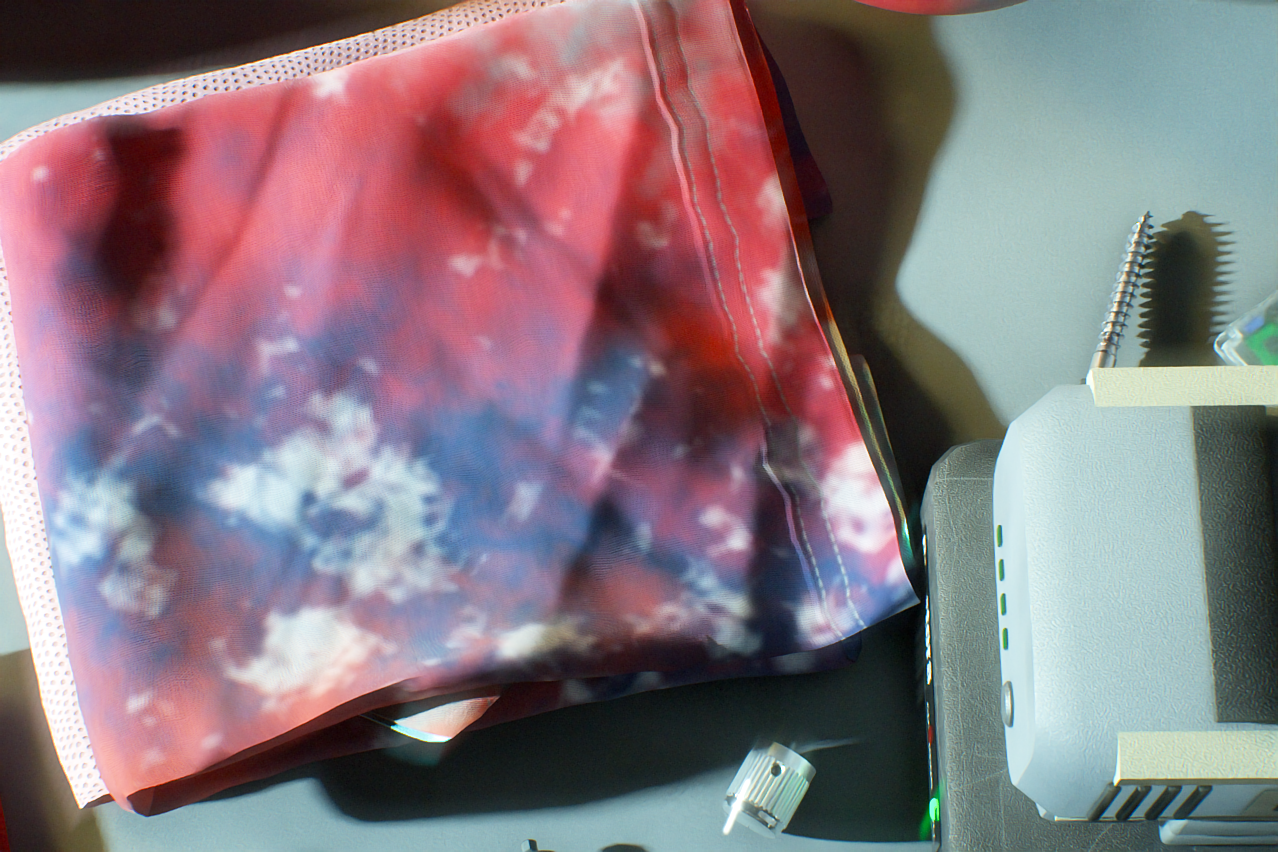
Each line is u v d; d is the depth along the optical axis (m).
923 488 0.642
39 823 0.618
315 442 0.623
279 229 0.636
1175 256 0.661
